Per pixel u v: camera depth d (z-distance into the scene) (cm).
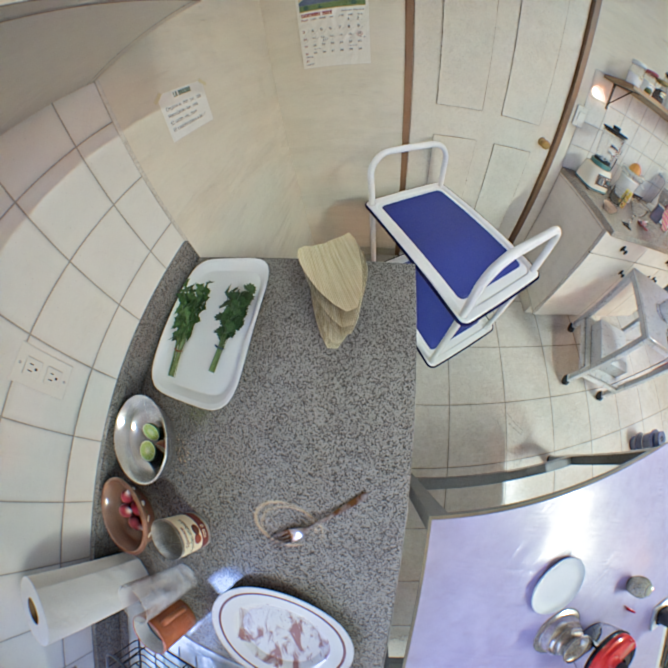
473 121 89.0
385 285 49.2
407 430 33.1
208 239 62.6
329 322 40.2
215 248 66.6
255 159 81.4
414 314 45.1
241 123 66.3
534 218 127.0
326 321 42.7
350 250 47.8
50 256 15.6
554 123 76.3
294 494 27.1
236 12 37.5
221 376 38.2
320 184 129.4
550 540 22.6
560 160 90.1
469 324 70.4
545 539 23.3
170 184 43.4
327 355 41.1
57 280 17.3
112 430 24.2
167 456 23.8
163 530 15.8
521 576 18.6
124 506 16.4
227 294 46.1
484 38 53.7
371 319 44.9
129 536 13.1
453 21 50.6
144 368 36.9
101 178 23.5
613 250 73.5
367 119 95.0
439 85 77.1
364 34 59.9
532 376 116.5
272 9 47.8
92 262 25.0
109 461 20.7
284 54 67.1
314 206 143.6
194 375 38.0
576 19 29.7
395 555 20.6
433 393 117.8
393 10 50.0
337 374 39.0
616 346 88.1
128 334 34.4
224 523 22.3
